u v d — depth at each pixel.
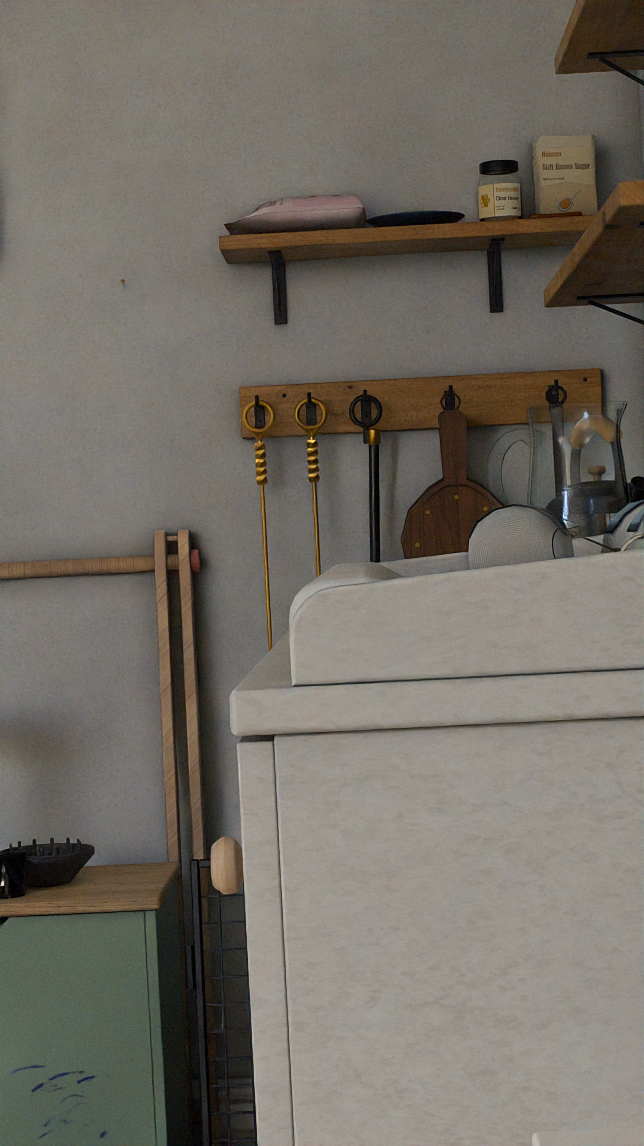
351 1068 1.081
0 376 3.527
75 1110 3.081
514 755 1.077
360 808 1.079
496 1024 1.079
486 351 3.507
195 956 2.106
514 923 1.078
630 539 1.581
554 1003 1.078
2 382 3.527
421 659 1.073
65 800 3.534
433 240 3.363
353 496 3.516
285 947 1.081
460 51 3.502
